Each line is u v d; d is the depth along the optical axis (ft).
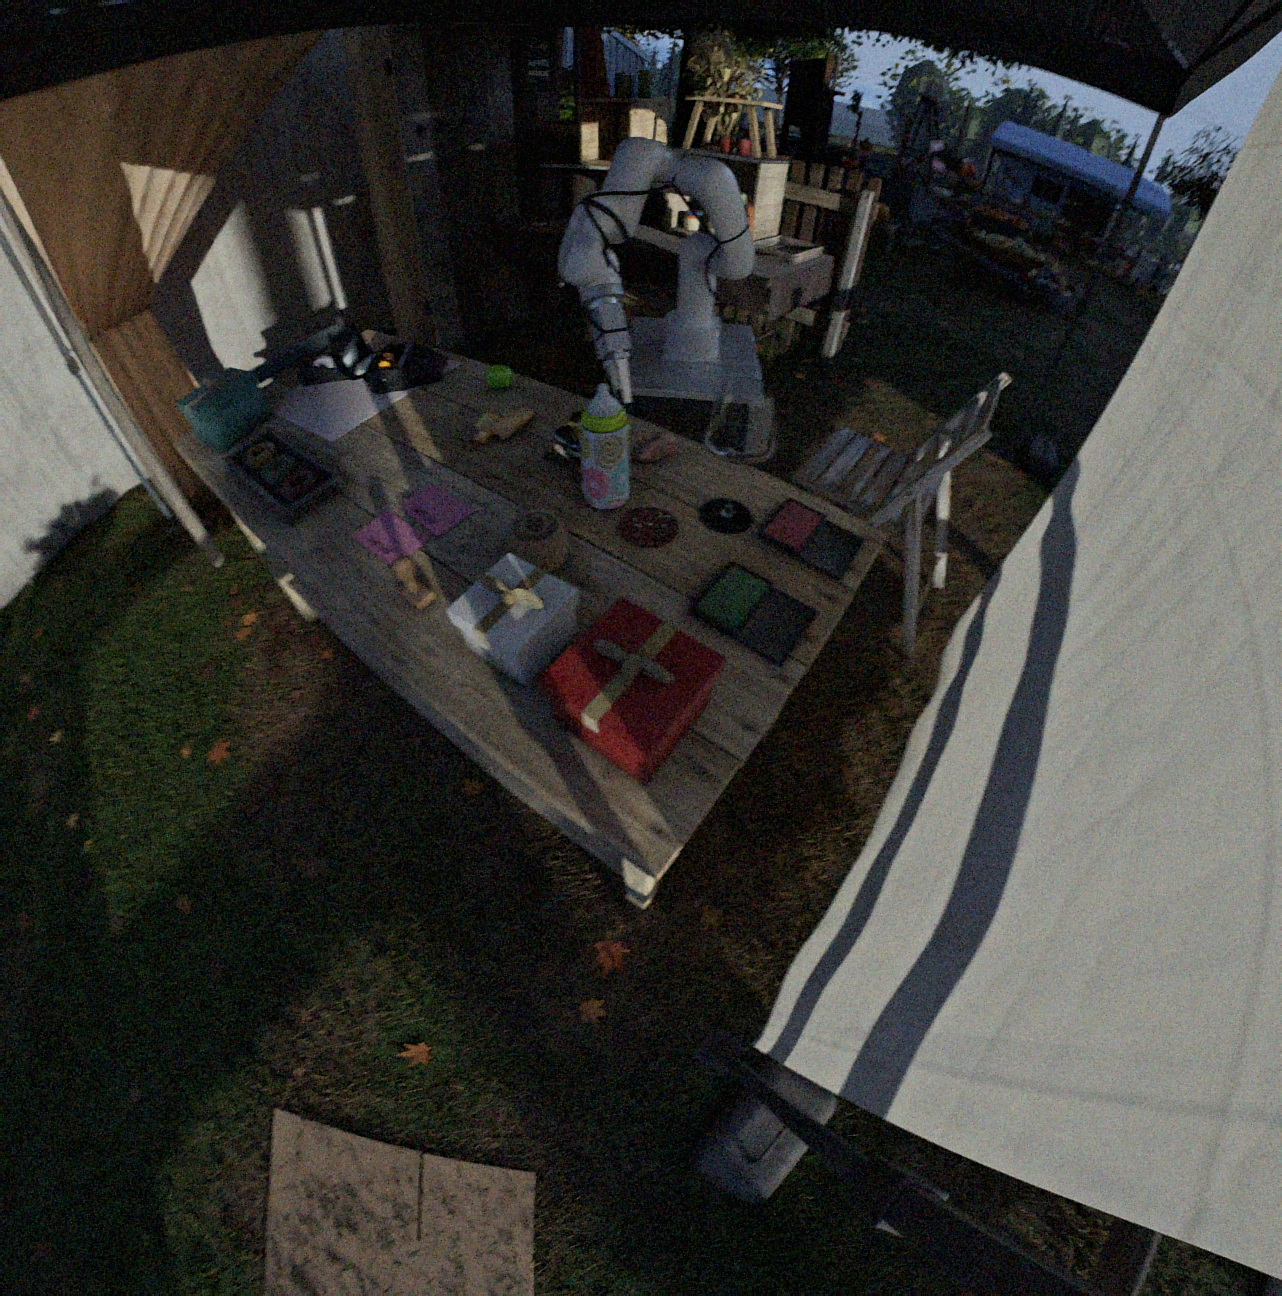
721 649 2.244
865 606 5.692
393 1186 2.420
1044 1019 0.922
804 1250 2.319
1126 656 1.562
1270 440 0.964
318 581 2.360
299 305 7.564
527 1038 3.235
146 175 3.081
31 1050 2.162
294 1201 2.174
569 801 1.841
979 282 15.643
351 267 7.929
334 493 2.729
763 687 2.149
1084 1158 0.519
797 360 9.117
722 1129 2.716
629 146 2.098
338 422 3.194
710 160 2.179
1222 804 0.784
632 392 3.317
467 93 5.316
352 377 3.218
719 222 2.479
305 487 2.649
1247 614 0.942
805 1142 1.277
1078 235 32.405
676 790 1.886
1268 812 0.633
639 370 3.457
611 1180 2.645
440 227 6.784
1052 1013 0.913
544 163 7.141
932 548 6.277
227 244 5.658
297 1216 2.104
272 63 3.253
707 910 3.868
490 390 3.405
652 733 1.641
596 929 3.724
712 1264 2.266
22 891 2.971
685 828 1.808
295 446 2.878
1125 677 1.516
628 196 2.280
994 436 8.264
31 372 4.018
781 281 6.144
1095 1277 1.652
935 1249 0.532
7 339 3.452
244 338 7.019
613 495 2.617
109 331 3.885
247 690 4.680
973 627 4.499
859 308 11.484
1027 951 1.220
